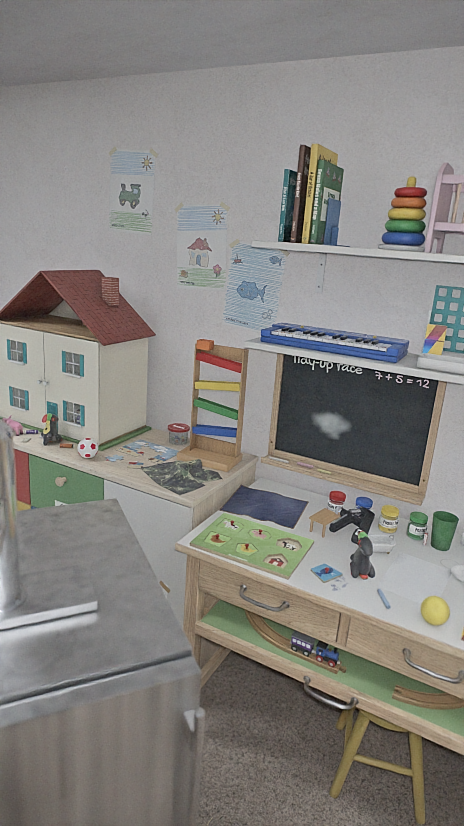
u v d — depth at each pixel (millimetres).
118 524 1392
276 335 1660
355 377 1777
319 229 1540
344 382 1799
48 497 1944
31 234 2334
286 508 1796
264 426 1993
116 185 2067
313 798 1604
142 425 2173
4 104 2244
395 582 1439
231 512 1744
